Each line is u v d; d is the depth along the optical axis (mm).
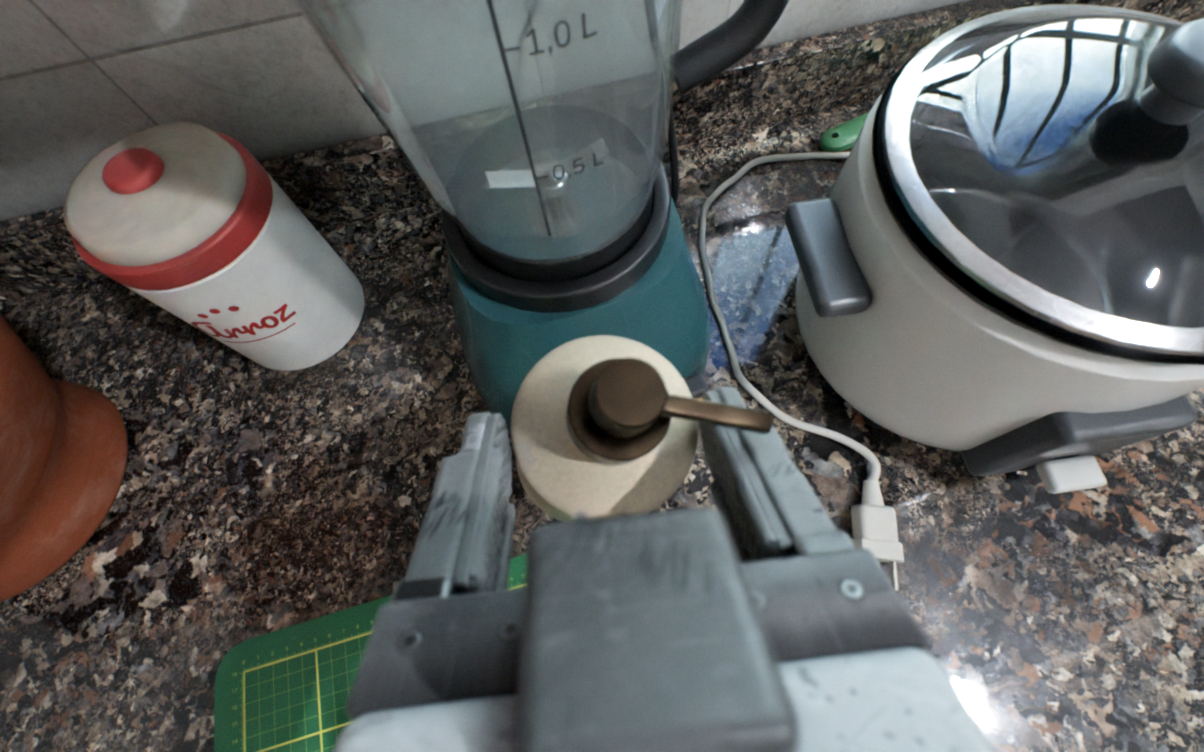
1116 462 374
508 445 179
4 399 311
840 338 344
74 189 315
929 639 339
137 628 371
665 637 64
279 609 370
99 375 454
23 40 333
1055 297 227
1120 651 330
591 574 73
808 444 393
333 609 368
